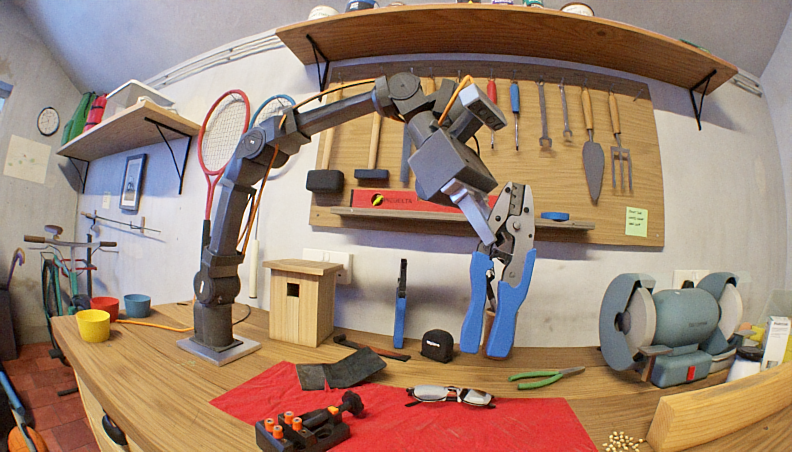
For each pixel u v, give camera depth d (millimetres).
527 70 727
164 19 828
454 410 372
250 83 936
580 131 685
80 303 661
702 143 611
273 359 483
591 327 651
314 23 667
